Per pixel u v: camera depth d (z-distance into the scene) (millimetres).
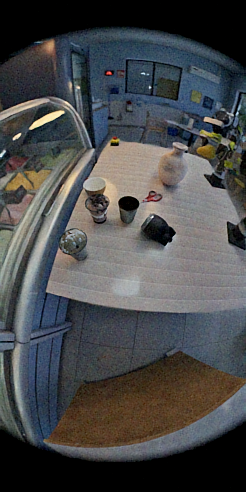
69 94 510
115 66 1253
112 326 994
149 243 541
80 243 417
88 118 1023
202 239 553
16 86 267
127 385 555
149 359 847
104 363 834
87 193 611
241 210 1661
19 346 331
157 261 506
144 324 999
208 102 1705
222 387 198
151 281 471
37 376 414
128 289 458
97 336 950
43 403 337
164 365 671
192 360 567
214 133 340
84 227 574
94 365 821
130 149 936
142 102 2255
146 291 455
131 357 862
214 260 505
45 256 543
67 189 690
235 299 417
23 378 266
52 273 479
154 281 471
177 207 636
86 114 911
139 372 697
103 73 1508
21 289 440
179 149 497
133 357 862
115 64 1178
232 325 908
